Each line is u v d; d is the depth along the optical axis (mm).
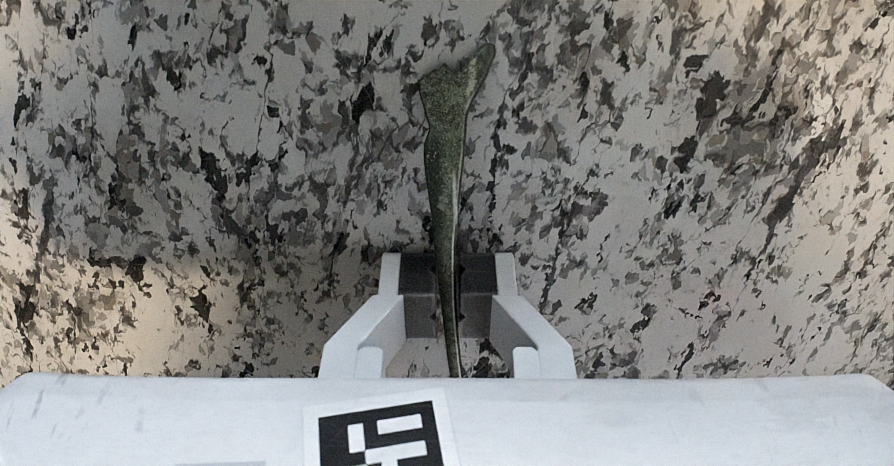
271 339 198
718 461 118
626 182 171
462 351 198
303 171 171
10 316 197
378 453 120
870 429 121
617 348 196
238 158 170
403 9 151
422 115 163
